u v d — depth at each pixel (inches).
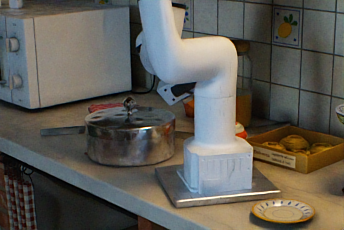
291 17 68.69
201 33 78.96
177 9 53.28
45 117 75.99
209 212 51.24
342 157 62.45
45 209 78.85
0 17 76.63
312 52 68.14
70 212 81.38
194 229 49.89
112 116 61.63
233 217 50.41
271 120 74.78
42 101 77.59
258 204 51.15
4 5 86.28
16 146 66.87
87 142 61.79
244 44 68.04
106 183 56.87
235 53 51.92
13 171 74.49
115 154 59.77
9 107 80.38
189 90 59.72
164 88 60.07
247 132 70.48
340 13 64.55
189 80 50.35
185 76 49.63
